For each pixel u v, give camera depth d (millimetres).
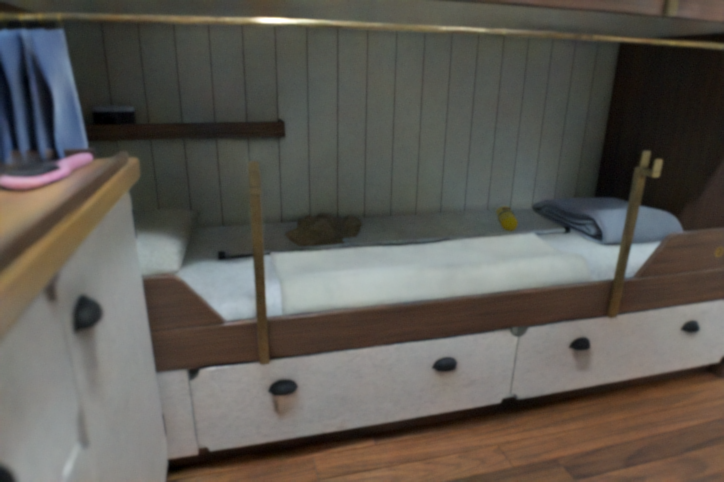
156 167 1668
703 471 1235
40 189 654
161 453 1055
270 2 1152
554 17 1328
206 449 1252
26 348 438
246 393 1171
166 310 1054
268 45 1635
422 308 1222
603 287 1356
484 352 1320
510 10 1221
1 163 853
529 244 1561
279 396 1198
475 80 1861
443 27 1035
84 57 1507
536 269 1354
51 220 471
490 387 1367
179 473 1221
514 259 1379
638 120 1902
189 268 1335
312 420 1247
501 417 1446
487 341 1310
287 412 1219
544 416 1450
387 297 1234
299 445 1323
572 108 2007
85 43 1495
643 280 1388
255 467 1247
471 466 1259
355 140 1817
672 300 1447
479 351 1314
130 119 1539
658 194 1836
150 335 1063
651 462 1268
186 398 1135
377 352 1230
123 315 817
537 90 1940
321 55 1689
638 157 1917
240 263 1382
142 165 1654
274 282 1258
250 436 1214
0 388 384
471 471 1242
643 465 1258
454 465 1262
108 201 679
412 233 1662
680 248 1387
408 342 1252
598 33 1709
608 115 2055
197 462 1258
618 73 1982
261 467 1247
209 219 1772
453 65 1820
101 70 1531
